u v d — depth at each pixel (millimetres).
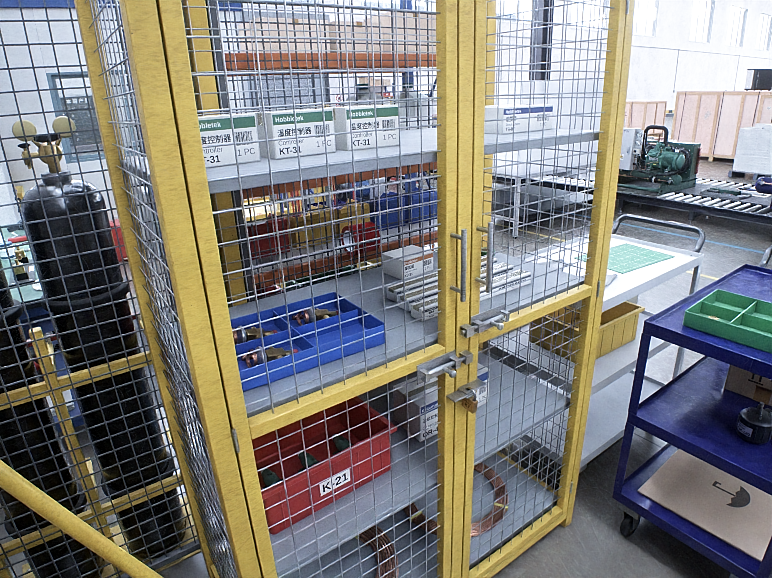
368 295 1449
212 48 1273
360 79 15043
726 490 1668
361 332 1116
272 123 945
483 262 1576
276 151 965
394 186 8729
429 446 1473
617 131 1308
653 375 2754
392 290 1391
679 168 5891
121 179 1148
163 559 1605
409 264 1555
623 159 6387
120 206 1162
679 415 1577
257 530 961
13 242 2979
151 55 638
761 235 5198
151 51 636
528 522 1723
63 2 4558
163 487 1540
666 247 2134
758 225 5573
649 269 1923
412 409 1486
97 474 2173
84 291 1263
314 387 1004
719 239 5113
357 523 1146
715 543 1478
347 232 1692
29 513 1321
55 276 1337
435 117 16362
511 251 4989
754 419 1407
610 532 1782
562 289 1435
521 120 1343
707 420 1543
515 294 1411
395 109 1098
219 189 784
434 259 1734
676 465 1802
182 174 703
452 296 1102
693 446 1419
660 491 1688
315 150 1014
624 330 1994
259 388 1005
